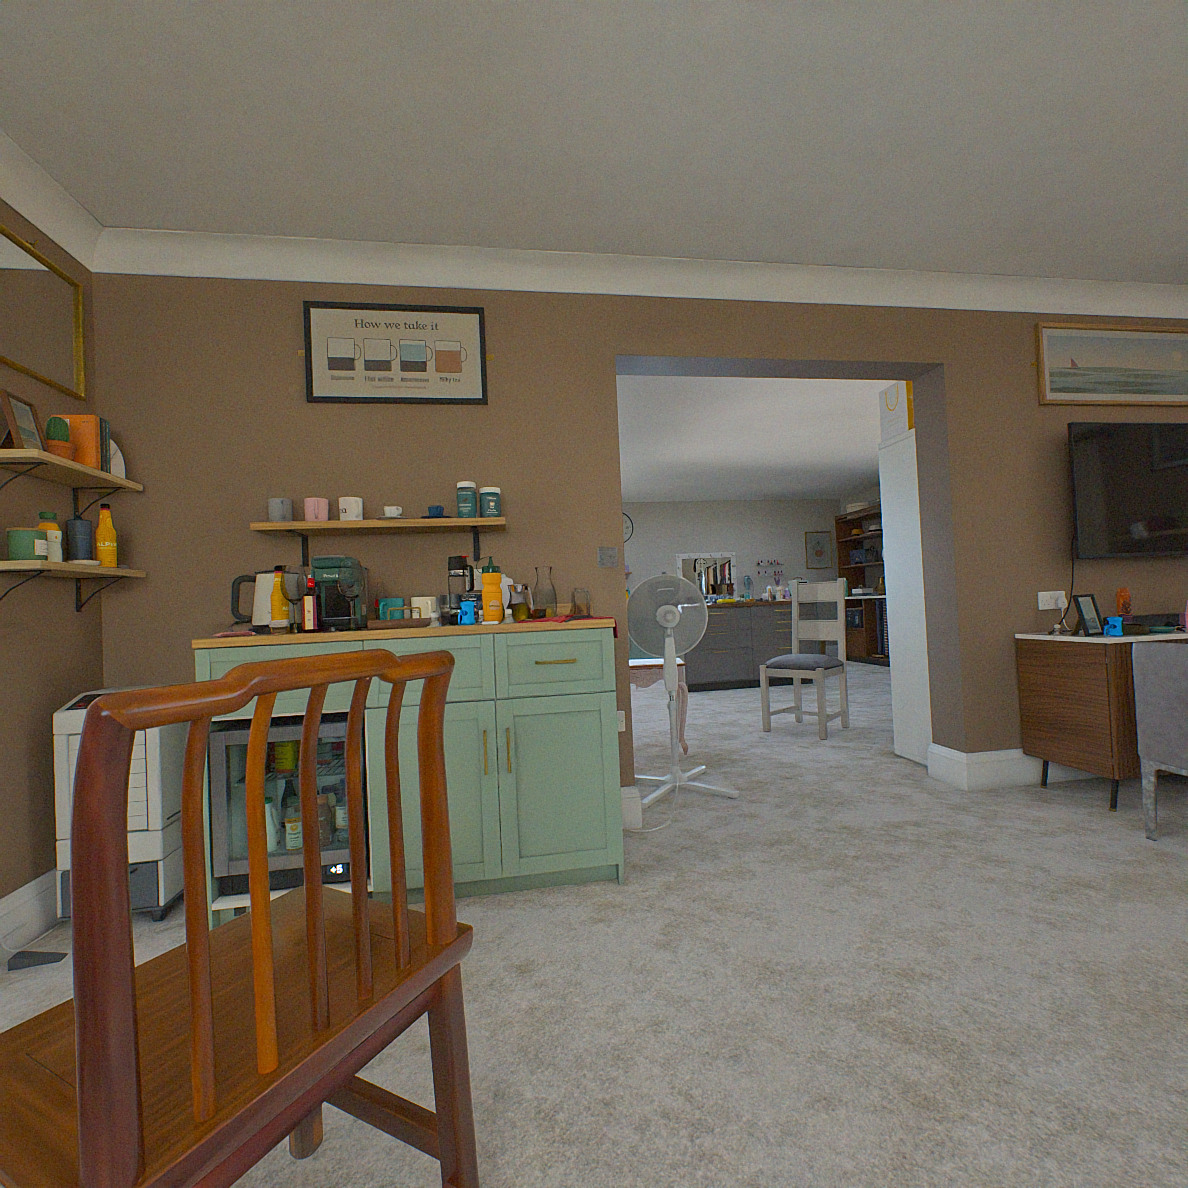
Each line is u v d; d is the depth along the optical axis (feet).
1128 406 9.700
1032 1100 3.542
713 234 7.642
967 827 7.617
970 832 7.457
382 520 7.103
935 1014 4.294
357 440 7.708
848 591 27.287
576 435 8.184
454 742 6.199
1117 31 5.073
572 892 6.366
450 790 6.179
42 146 5.769
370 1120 3.085
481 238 7.508
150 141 5.768
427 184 6.517
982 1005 4.365
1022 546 9.300
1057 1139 3.286
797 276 8.606
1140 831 7.258
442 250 7.672
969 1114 3.467
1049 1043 3.975
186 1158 1.774
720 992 4.641
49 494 6.420
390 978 2.582
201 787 1.946
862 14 4.822
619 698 8.182
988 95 5.674
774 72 5.320
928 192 7.021
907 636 10.624
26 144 5.737
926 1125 3.408
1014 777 9.097
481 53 5.011
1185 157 6.631
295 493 7.566
